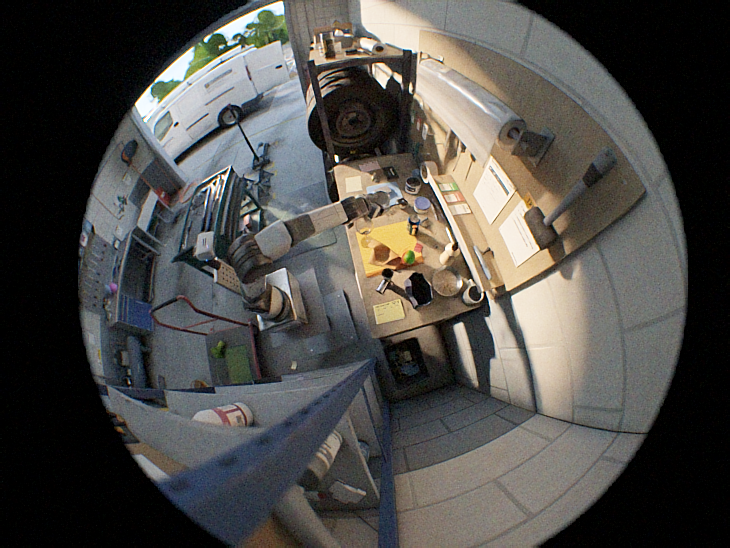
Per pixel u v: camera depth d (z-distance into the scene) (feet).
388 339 5.755
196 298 6.121
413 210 3.718
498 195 1.934
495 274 2.332
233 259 1.336
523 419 1.863
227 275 2.284
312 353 5.585
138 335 5.001
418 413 3.752
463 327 4.128
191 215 3.888
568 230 1.150
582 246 1.089
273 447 0.328
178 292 6.199
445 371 5.440
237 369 4.778
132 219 4.889
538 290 1.774
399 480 1.538
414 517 0.859
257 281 1.687
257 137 9.188
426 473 1.566
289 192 7.449
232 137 9.687
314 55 2.496
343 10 2.851
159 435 0.315
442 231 3.580
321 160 7.984
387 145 6.029
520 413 2.059
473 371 3.953
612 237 0.752
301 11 2.245
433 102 1.777
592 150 0.626
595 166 0.601
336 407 0.889
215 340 5.028
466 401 3.503
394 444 2.565
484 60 1.014
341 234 6.774
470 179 2.379
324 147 3.983
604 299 0.913
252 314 5.966
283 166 8.005
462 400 3.648
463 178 2.534
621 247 0.680
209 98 6.674
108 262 2.963
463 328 4.138
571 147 0.802
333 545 0.271
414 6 0.977
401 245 3.492
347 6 2.624
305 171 7.798
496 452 1.474
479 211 2.439
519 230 1.778
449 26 0.978
